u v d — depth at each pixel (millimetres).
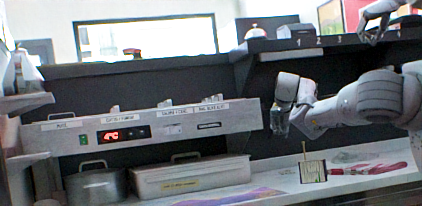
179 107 1924
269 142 2460
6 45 1772
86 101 2195
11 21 6037
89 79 2195
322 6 4741
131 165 2265
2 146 1494
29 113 2128
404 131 2689
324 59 2530
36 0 6111
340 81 2562
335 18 4565
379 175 1828
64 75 2143
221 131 1978
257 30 2159
